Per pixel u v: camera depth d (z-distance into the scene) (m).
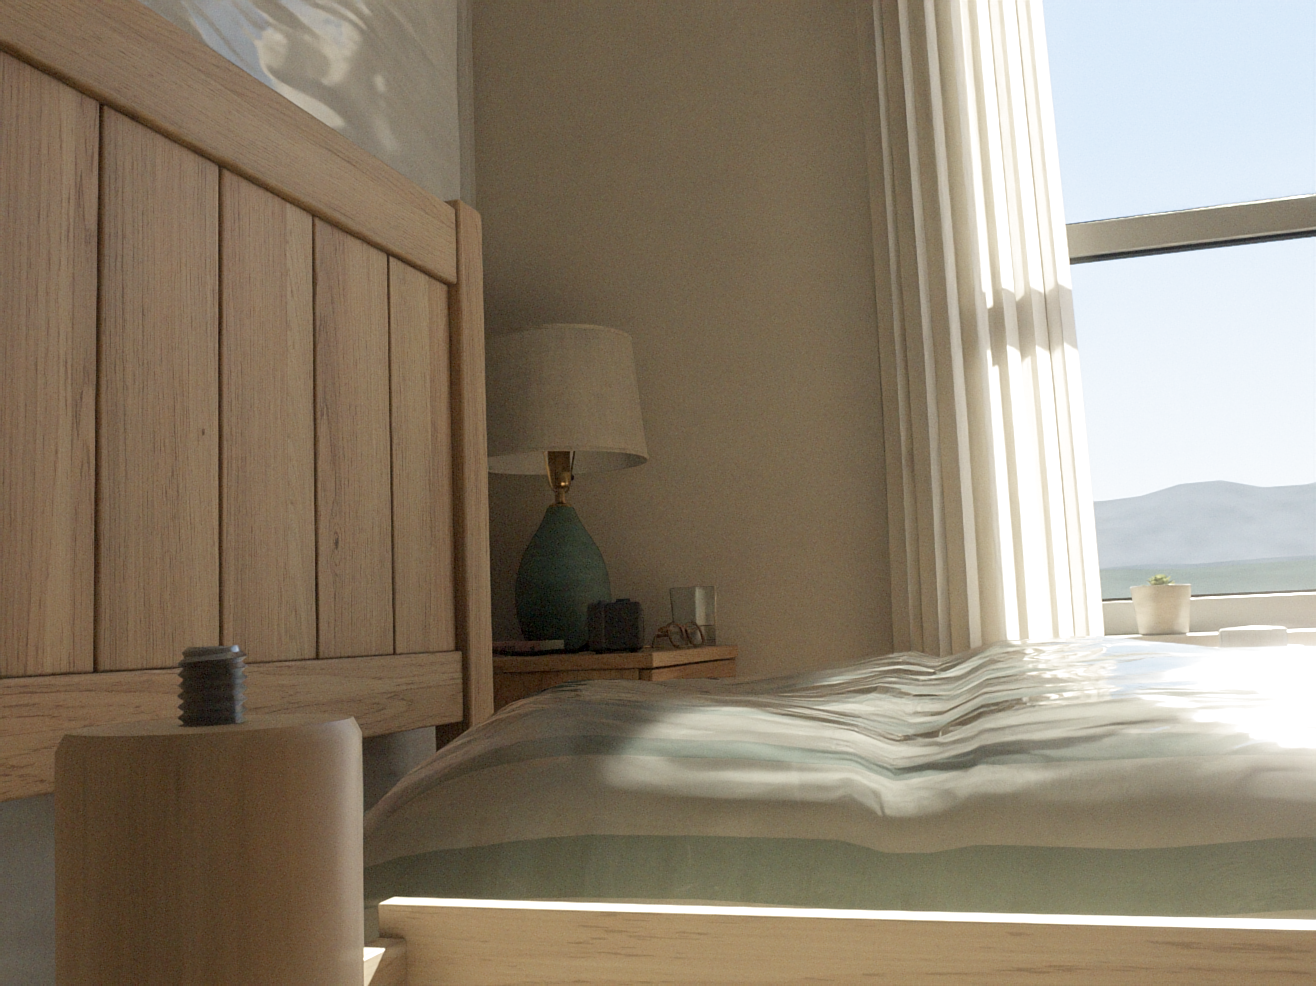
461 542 1.393
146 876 0.130
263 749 0.135
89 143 0.894
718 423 2.204
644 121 2.298
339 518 1.173
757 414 2.184
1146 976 0.389
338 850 0.142
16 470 0.810
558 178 2.339
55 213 0.858
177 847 0.131
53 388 0.845
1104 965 0.393
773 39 2.238
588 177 2.321
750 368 2.195
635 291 2.273
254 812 0.134
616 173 2.305
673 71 2.290
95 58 0.891
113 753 0.133
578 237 2.316
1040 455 1.938
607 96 2.325
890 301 2.055
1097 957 0.393
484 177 2.386
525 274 2.342
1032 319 1.981
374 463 1.241
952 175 1.995
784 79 2.225
